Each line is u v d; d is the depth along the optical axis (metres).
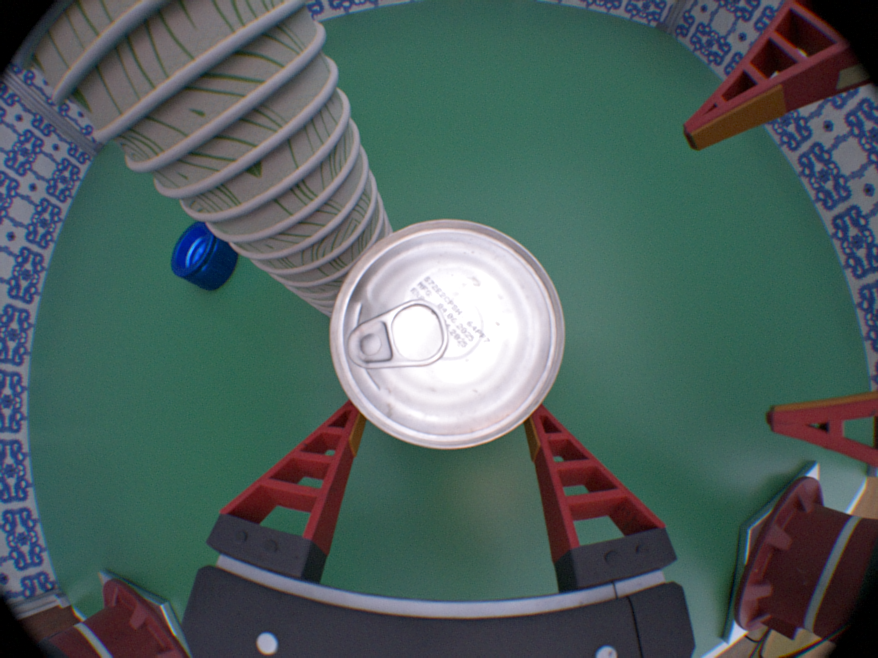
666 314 0.209
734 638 0.101
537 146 0.254
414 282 0.107
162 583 0.165
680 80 0.305
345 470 0.097
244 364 0.217
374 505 0.189
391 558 0.179
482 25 0.339
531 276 0.105
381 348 0.101
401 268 0.109
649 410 0.193
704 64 0.343
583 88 0.282
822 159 0.178
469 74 0.291
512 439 0.195
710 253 0.220
